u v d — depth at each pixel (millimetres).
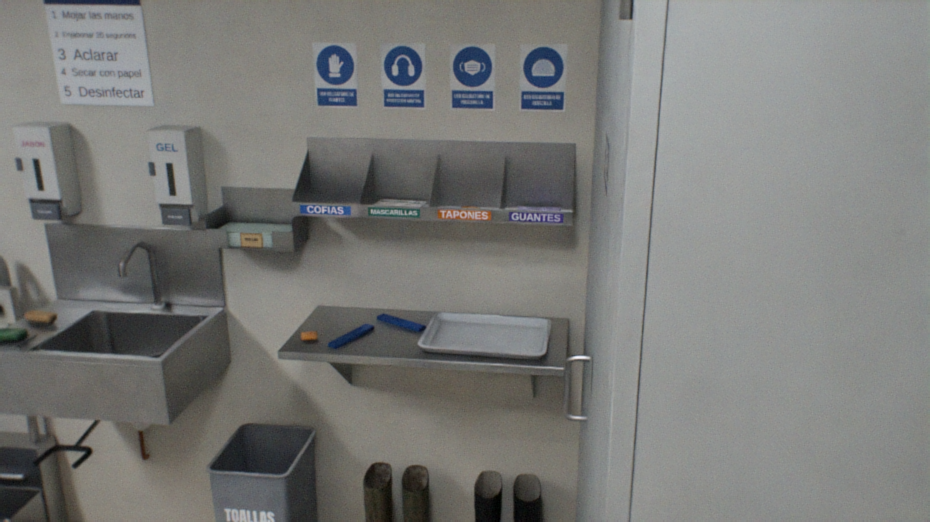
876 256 702
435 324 2388
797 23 654
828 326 727
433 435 2663
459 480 2703
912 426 745
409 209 2251
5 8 2415
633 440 791
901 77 655
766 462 777
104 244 2601
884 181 682
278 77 2361
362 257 2501
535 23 2212
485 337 2316
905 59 651
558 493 2664
